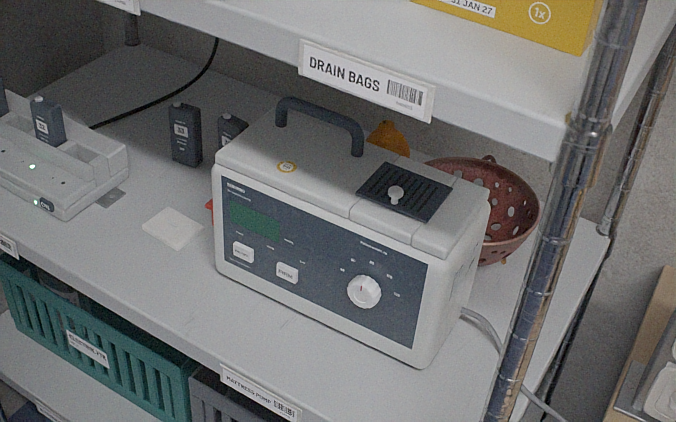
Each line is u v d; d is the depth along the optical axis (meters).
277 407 0.836
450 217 0.780
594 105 0.464
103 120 1.201
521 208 1.024
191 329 0.886
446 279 0.763
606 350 1.249
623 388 0.905
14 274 1.234
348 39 0.551
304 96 1.313
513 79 0.524
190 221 1.016
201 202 1.063
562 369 1.256
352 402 0.824
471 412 0.824
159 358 1.119
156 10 0.625
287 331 0.895
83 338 1.218
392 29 0.569
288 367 0.854
